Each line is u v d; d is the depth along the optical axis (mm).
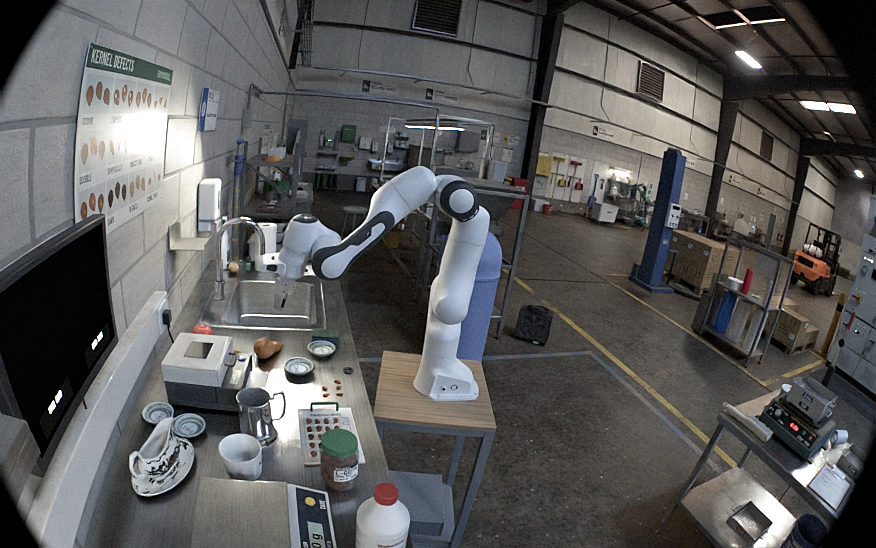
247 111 2640
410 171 1182
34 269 393
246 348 1373
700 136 13649
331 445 834
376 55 10030
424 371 1418
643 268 6275
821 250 8521
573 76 11576
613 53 11576
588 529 1802
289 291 1272
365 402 1210
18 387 332
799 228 18102
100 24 516
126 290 950
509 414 2766
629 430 2666
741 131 14204
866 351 3204
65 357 487
